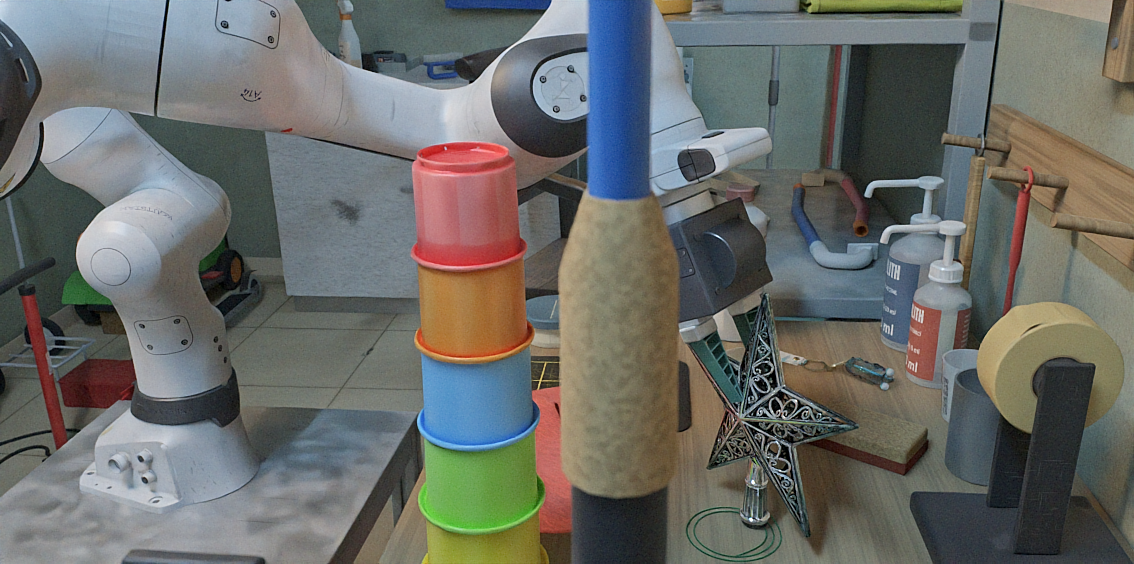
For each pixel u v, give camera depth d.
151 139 1.113
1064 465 0.700
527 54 0.674
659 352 0.180
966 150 1.179
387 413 1.397
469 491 0.678
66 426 2.815
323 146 3.367
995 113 1.078
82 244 1.016
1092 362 0.686
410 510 0.834
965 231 1.004
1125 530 0.795
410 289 3.529
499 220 0.620
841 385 1.058
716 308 0.723
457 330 0.637
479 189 0.605
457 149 0.657
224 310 3.492
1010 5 1.099
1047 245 0.981
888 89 1.701
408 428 1.354
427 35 3.683
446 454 0.673
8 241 3.204
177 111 0.606
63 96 0.574
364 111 0.733
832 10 1.220
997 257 1.128
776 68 3.215
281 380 3.100
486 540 0.692
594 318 0.176
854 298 1.259
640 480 0.187
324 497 1.188
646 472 0.187
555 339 1.154
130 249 1.010
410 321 3.569
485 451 0.667
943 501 0.800
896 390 1.045
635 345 0.177
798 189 1.731
